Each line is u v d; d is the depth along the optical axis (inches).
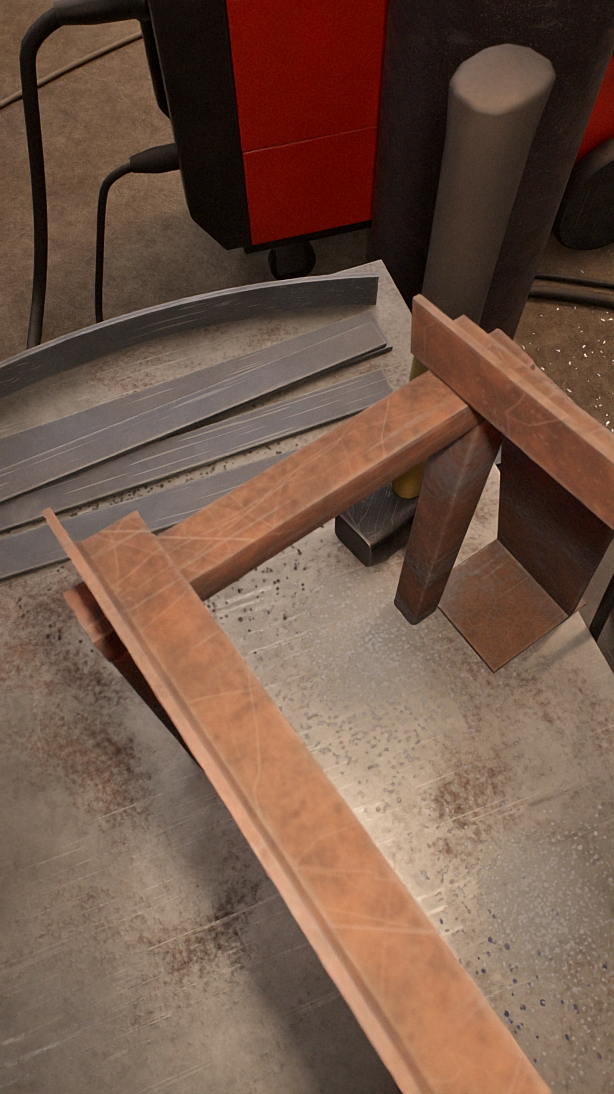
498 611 19.57
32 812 17.78
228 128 39.63
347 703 18.76
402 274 38.39
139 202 55.67
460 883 17.02
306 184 43.89
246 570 10.26
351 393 22.50
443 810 17.67
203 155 40.58
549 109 29.66
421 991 6.85
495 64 10.11
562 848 17.30
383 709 18.68
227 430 22.00
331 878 7.38
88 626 9.27
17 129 59.08
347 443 10.35
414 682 18.94
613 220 50.83
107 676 19.13
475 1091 6.47
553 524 15.27
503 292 38.49
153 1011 16.07
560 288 50.61
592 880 17.02
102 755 18.31
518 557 19.79
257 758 8.04
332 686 18.95
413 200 34.38
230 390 22.36
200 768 18.14
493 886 16.99
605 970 16.29
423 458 11.04
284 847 7.56
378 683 18.96
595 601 39.96
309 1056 15.71
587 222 50.31
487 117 9.96
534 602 19.66
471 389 10.16
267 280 52.37
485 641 19.23
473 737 18.37
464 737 18.37
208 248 53.69
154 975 16.35
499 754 18.19
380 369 22.86
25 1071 15.68
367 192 45.55
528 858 17.19
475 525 20.80
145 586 9.22
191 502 21.00
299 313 24.07
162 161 42.69
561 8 26.27
